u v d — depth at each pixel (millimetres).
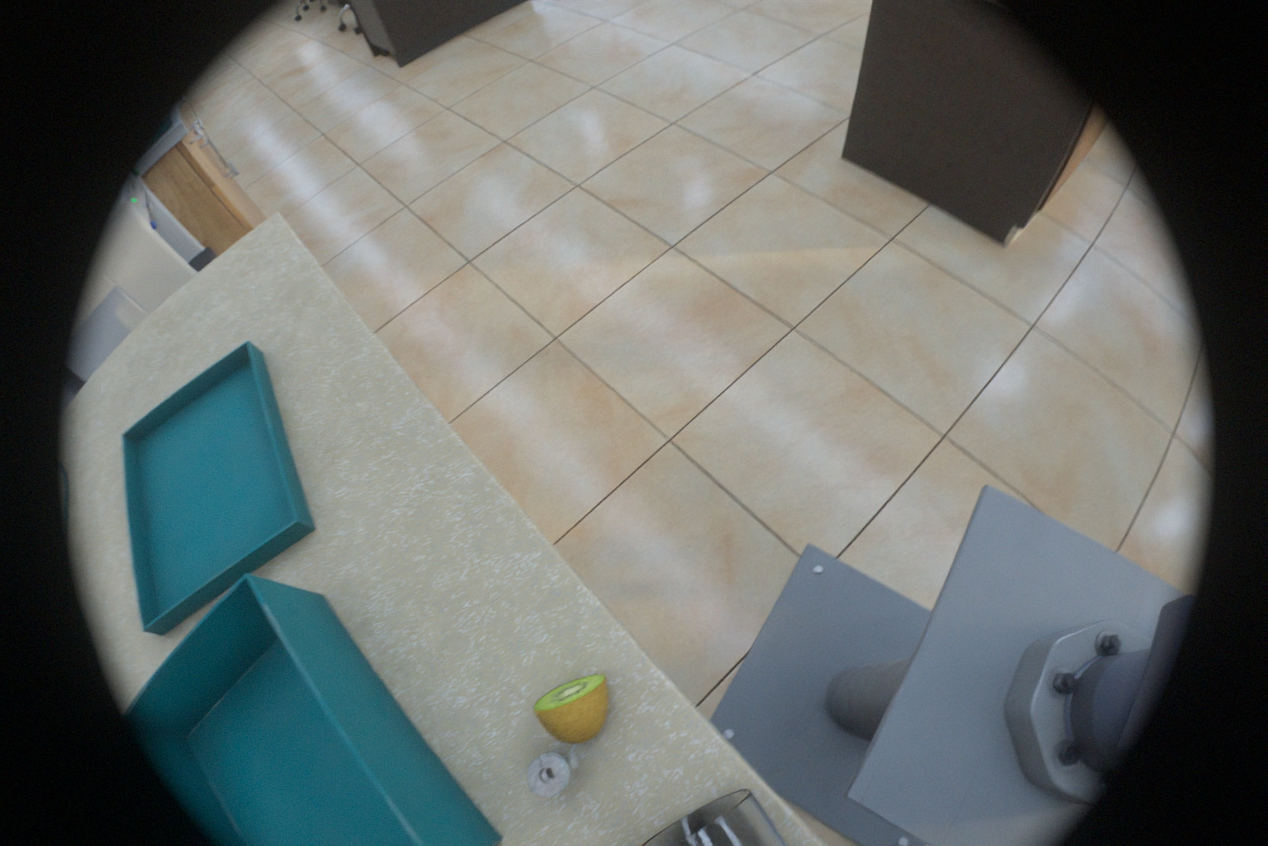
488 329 1678
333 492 438
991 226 1559
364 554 409
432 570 396
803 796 1010
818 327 1520
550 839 307
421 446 446
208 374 499
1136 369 1328
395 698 357
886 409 1378
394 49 2516
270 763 340
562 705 299
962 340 1441
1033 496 1223
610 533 1326
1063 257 1530
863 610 1156
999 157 1379
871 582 1180
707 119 2034
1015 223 1485
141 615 382
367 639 378
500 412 1531
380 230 1990
